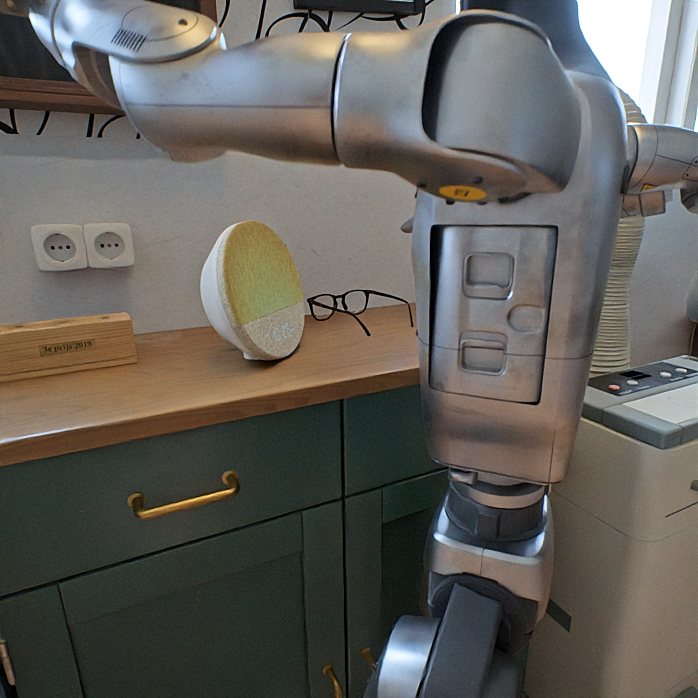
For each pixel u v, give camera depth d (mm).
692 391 835
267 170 825
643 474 723
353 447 612
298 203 863
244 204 823
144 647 563
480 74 235
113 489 492
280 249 666
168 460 510
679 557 793
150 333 790
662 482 716
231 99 261
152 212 764
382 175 921
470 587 441
